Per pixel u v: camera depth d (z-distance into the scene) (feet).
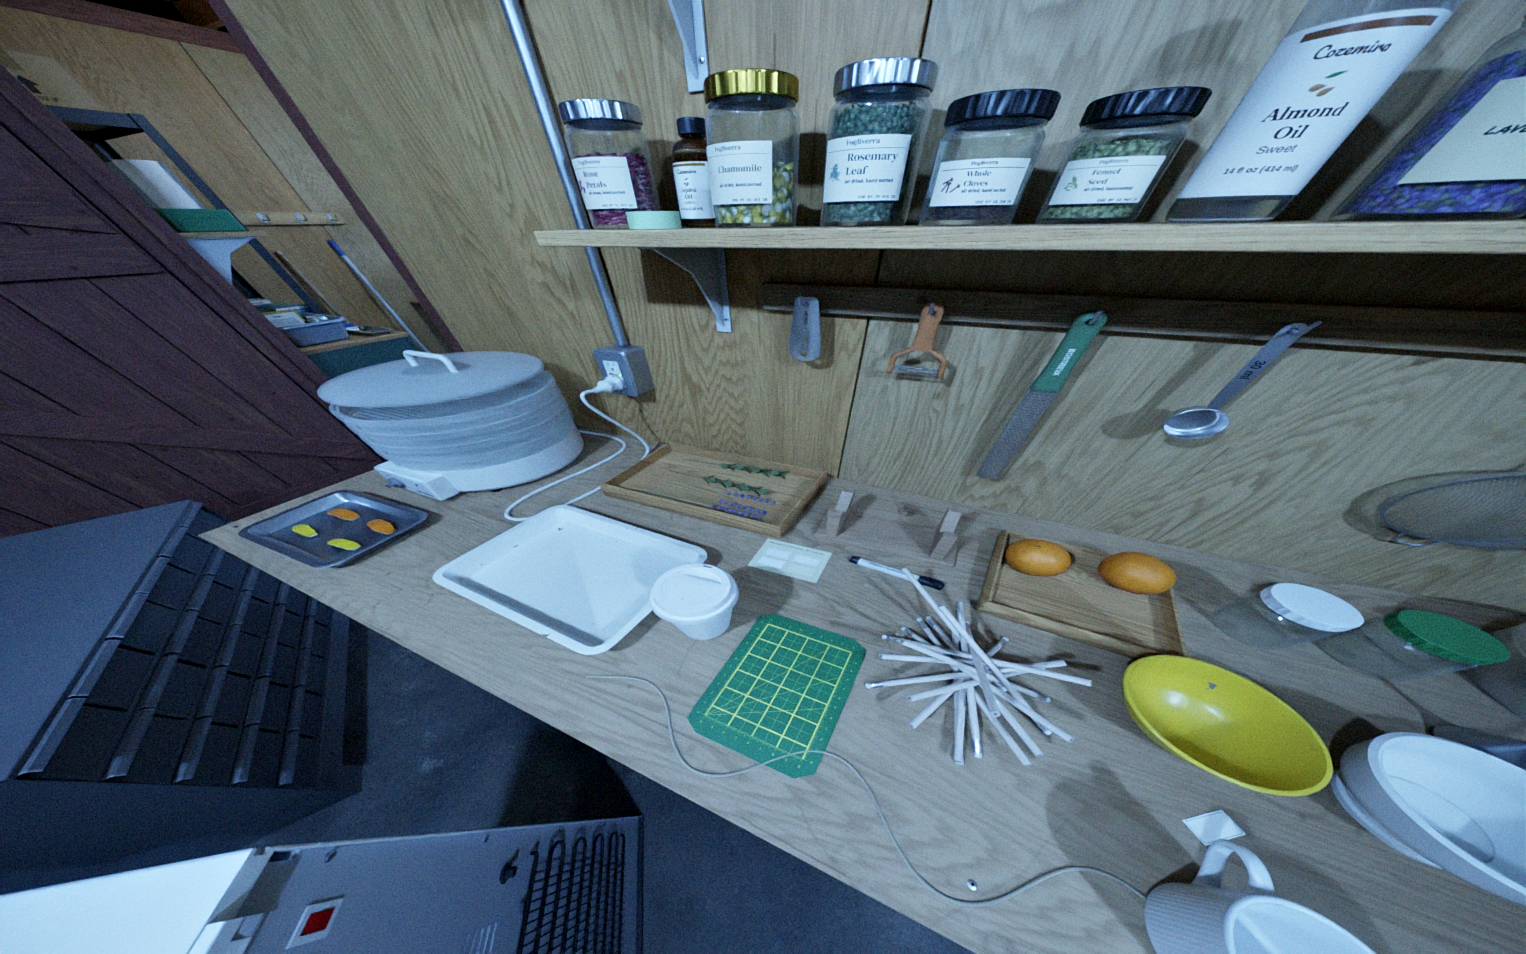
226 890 0.708
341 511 2.306
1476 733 1.226
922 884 1.009
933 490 2.374
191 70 5.656
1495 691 1.372
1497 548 1.369
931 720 1.339
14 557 2.874
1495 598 1.648
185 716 2.453
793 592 1.808
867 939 2.493
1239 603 1.724
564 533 2.168
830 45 1.188
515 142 1.756
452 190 2.064
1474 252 0.738
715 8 1.220
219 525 3.600
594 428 3.269
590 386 2.868
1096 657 1.522
